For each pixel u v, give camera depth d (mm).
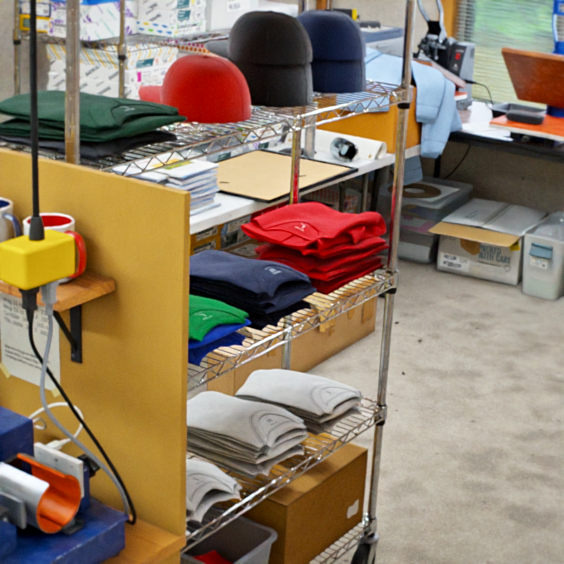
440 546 3654
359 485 3323
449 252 6080
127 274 1929
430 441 4329
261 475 2894
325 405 3102
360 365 4954
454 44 6110
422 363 4999
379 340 5217
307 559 3167
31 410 2158
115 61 4470
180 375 1919
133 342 1960
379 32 6000
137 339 1953
